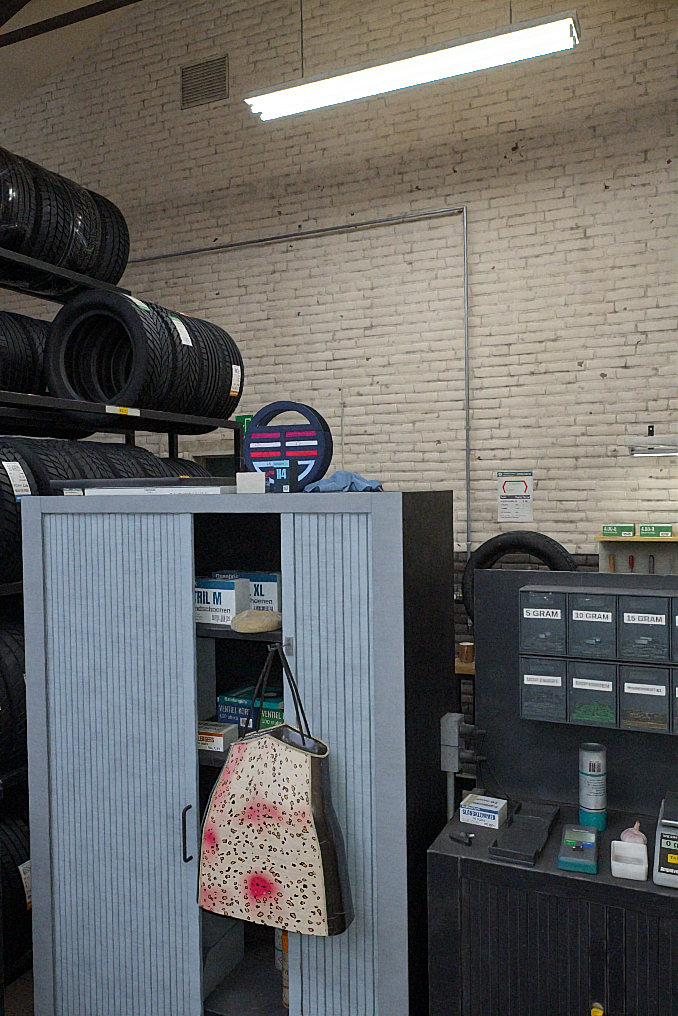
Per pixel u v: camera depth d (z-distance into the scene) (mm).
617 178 4454
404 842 1878
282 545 1999
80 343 3903
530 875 1757
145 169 5788
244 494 2032
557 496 4640
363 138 5074
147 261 5804
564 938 1741
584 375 4557
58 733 2334
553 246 4606
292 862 1814
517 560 4749
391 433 5059
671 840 1723
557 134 4581
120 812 2246
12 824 2978
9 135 6325
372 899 1934
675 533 4387
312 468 2207
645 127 4384
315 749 1943
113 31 5870
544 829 1932
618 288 4468
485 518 4821
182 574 2128
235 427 4293
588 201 4519
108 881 2272
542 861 1793
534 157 4636
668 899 1640
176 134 5665
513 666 2166
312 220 5244
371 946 1935
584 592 1965
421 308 4948
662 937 1657
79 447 3337
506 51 3359
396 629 1870
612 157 4460
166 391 3723
